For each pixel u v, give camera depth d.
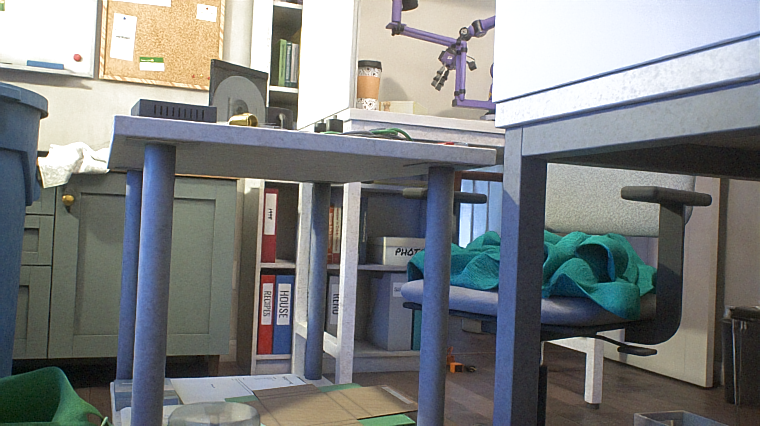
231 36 2.924
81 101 2.721
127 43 2.768
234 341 2.922
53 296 2.270
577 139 0.814
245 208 2.887
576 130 0.816
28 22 2.645
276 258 2.967
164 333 0.929
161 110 0.913
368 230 3.113
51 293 2.269
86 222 2.312
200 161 1.220
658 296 1.348
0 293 1.654
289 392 1.376
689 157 1.024
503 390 0.928
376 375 2.767
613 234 1.550
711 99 0.642
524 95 0.900
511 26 0.924
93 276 2.319
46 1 2.666
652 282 1.438
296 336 2.589
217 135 0.907
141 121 0.874
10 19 2.624
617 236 1.550
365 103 2.139
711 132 0.641
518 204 0.917
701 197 1.346
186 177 2.417
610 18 0.748
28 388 1.130
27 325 2.243
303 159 1.088
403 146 0.998
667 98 0.691
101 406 2.146
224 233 2.462
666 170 1.014
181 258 2.418
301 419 1.199
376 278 3.012
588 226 1.702
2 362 1.688
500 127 0.953
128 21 2.770
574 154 0.863
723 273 2.925
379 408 1.251
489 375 2.864
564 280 1.240
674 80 0.670
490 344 3.643
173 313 2.409
